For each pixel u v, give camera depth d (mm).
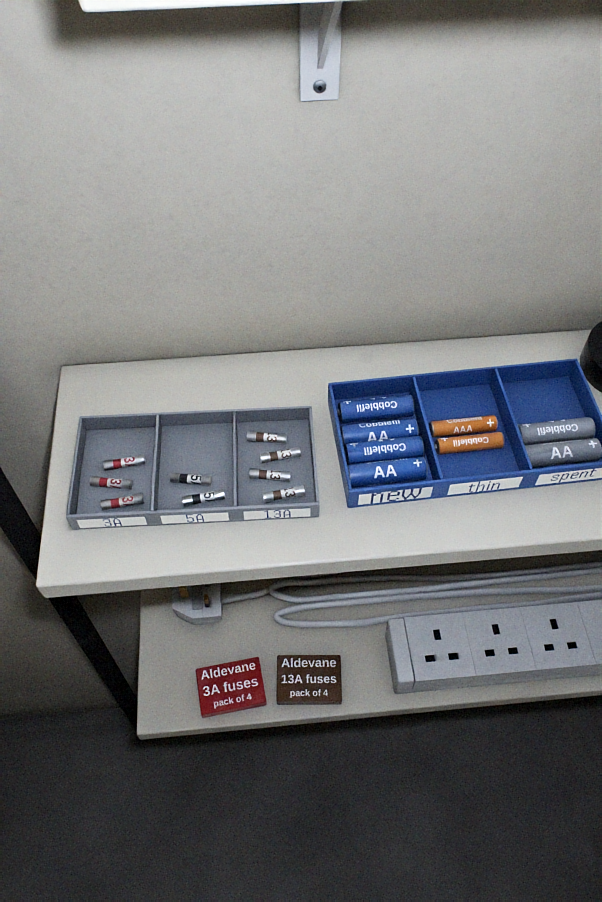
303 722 732
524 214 470
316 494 461
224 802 1113
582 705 1194
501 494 480
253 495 476
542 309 542
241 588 799
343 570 465
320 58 363
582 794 1121
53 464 492
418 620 739
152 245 463
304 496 475
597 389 528
